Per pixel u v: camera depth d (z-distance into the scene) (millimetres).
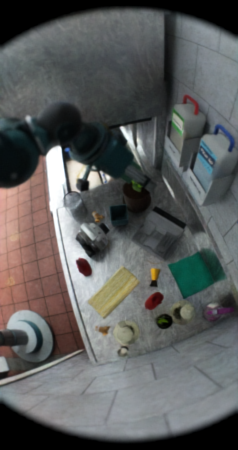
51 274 1860
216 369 296
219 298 840
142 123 1107
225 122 483
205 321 800
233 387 187
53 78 485
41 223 2122
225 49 299
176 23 376
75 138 323
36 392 382
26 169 260
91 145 340
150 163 1261
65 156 1530
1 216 2213
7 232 2103
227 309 635
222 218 707
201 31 318
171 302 858
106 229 946
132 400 280
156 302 781
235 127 450
